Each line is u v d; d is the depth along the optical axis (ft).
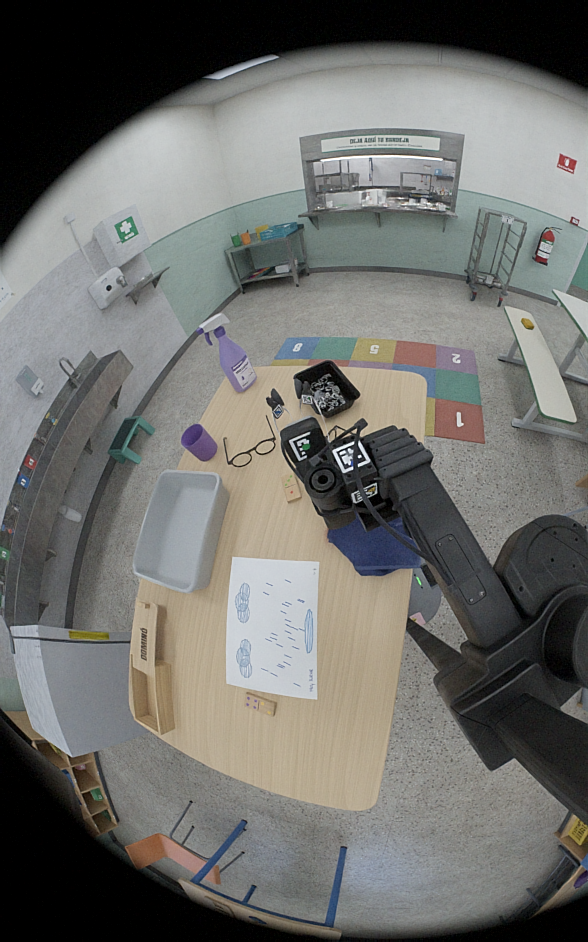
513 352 5.684
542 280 7.307
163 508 1.754
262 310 7.262
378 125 2.576
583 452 4.910
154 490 1.654
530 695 0.450
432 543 0.759
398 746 2.781
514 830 1.640
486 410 5.273
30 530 1.721
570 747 0.219
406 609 1.608
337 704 1.336
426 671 3.311
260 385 2.424
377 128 2.694
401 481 0.840
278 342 6.315
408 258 7.807
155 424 5.232
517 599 0.696
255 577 1.668
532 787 2.165
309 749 1.175
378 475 0.909
